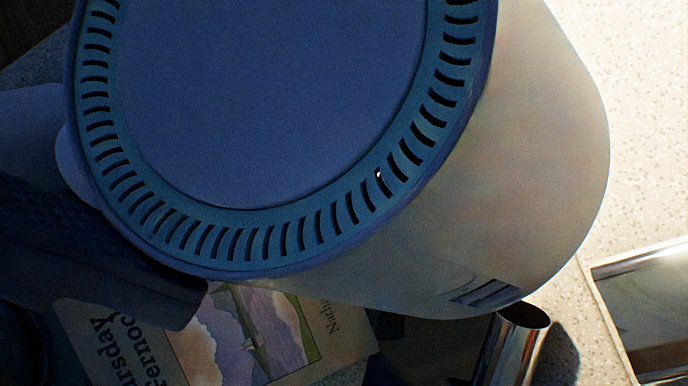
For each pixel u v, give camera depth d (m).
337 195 0.154
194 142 0.168
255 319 0.635
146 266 0.166
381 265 0.163
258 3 0.167
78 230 0.158
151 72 0.177
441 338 0.650
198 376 0.632
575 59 0.214
